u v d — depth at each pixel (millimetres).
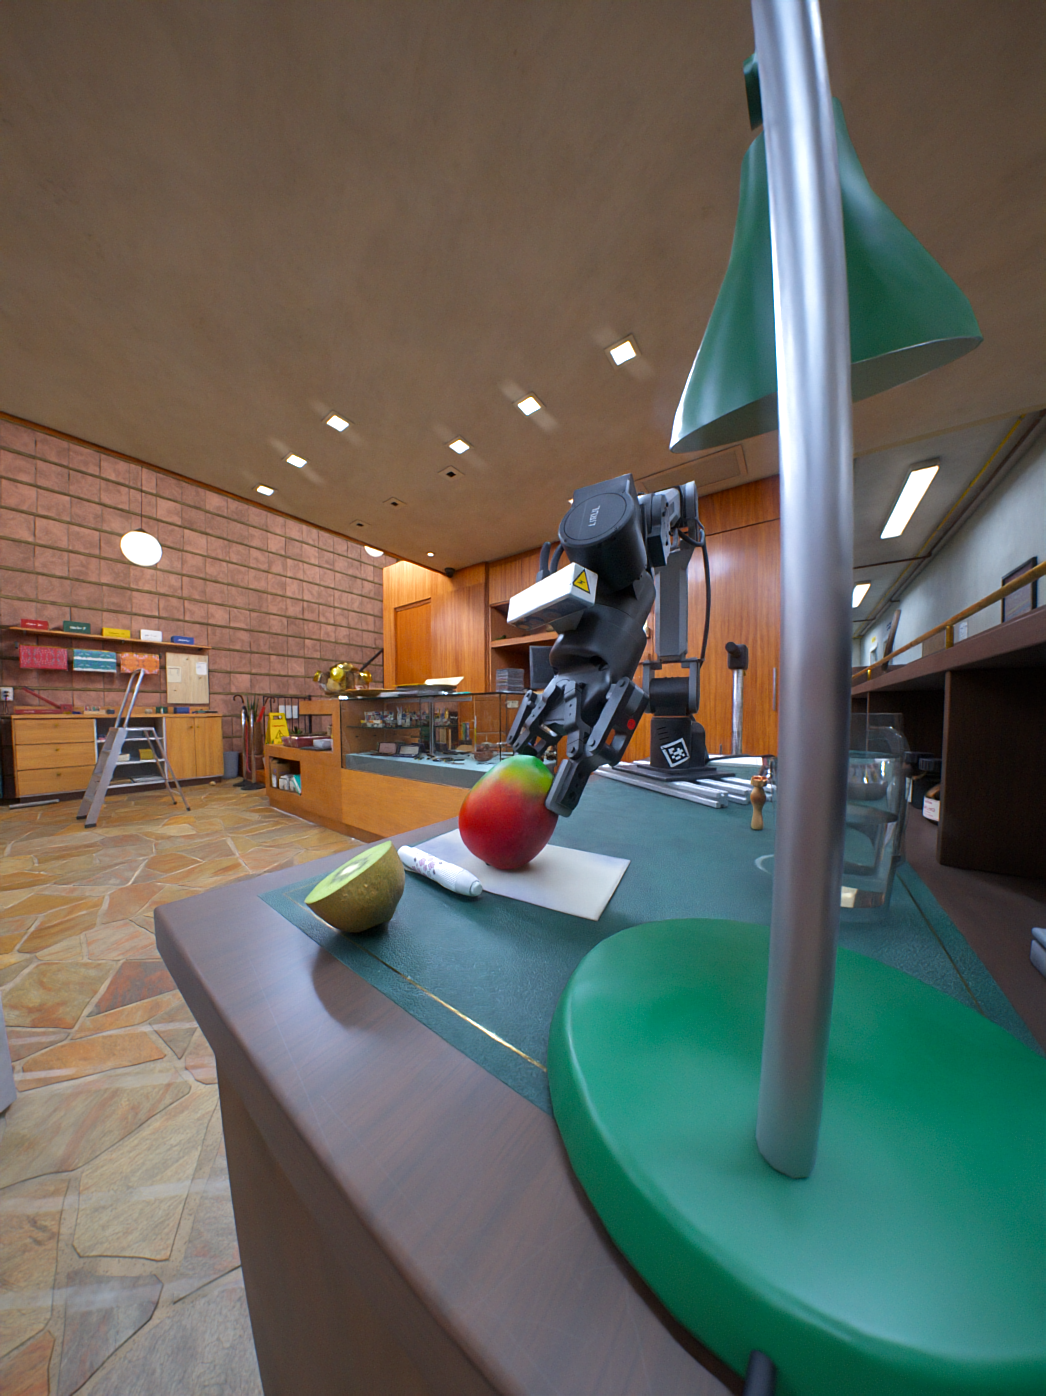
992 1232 64
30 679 3887
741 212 147
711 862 306
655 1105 96
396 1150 102
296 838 2720
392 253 1153
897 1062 102
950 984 159
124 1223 597
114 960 1323
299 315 1342
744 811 462
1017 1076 96
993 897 233
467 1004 157
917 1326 54
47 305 1223
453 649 4022
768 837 365
